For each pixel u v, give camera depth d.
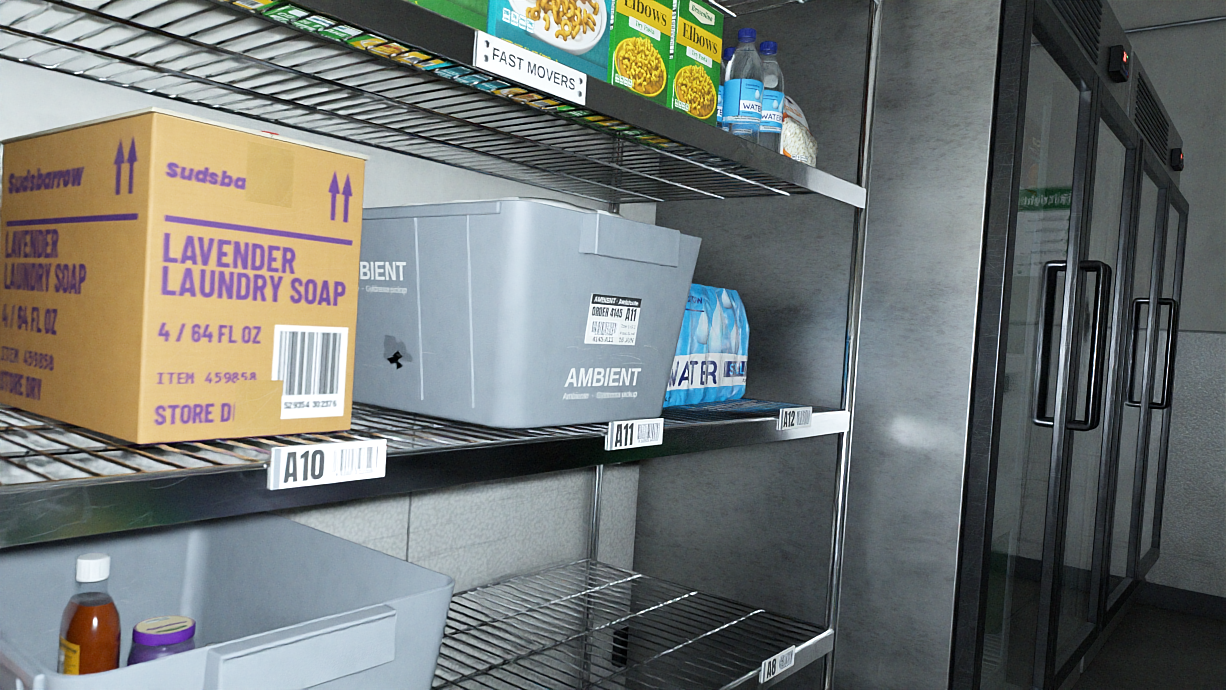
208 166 0.774
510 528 1.810
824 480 1.751
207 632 1.206
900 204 1.662
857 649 1.703
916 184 1.643
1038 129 1.706
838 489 1.611
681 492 1.968
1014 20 1.542
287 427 0.854
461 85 1.028
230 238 0.793
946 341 1.604
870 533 1.690
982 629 1.592
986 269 1.566
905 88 1.659
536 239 0.973
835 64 1.749
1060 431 2.038
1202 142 3.739
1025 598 1.900
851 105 1.727
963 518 1.594
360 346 1.160
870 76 1.583
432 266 1.049
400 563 0.972
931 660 1.613
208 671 0.692
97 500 0.602
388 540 1.567
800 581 1.781
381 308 1.122
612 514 2.078
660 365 1.203
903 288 1.656
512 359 0.990
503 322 0.984
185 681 0.685
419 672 0.878
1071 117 1.919
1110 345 2.501
